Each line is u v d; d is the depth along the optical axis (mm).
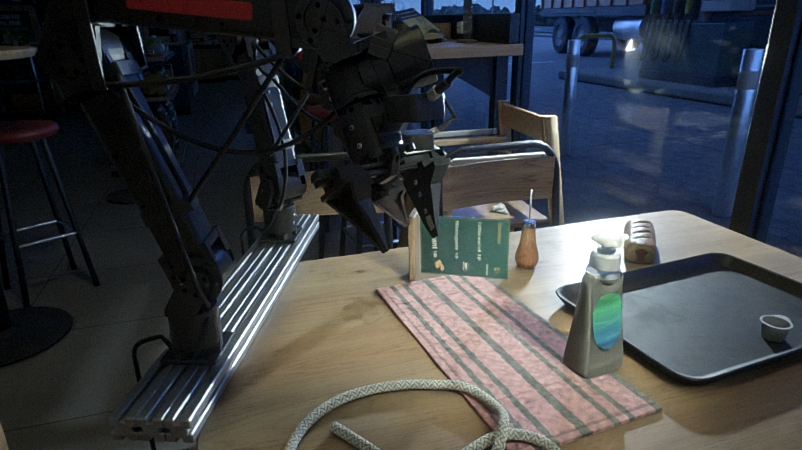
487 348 753
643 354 711
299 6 552
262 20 559
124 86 555
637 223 1088
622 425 615
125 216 3575
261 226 3357
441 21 2654
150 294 2551
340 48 559
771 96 1171
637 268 988
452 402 656
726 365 709
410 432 610
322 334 802
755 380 686
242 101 8467
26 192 4120
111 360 2062
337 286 944
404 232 2074
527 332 789
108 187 4206
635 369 710
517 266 1005
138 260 2915
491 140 1988
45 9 8420
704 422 618
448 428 615
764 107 1189
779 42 1142
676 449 581
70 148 5522
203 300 643
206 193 4016
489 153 2275
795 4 1103
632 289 905
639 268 942
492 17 2156
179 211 624
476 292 905
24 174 4608
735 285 913
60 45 554
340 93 584
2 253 2567
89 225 3430
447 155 1467
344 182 532
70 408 1812
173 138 4631
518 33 2055
